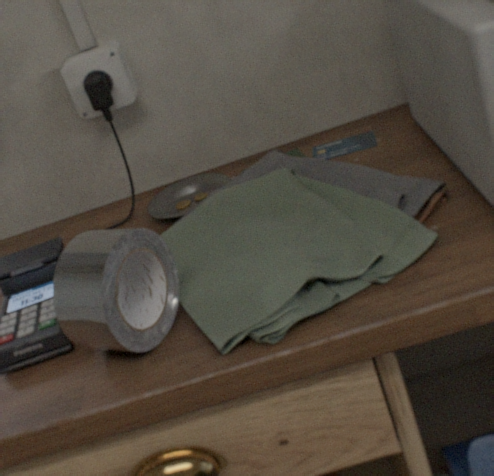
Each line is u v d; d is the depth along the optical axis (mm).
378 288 788
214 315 828
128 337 798
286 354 751
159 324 838
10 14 1135
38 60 1160
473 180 870
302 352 750
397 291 773
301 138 1194
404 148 1044
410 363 1338
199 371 769
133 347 803
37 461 808
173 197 1147
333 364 755
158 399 768
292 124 1201
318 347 748
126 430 781
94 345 817
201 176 1158
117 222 1155
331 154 1105
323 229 870
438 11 789
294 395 782
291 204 945
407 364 1338
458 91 808
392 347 749
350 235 835
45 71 1166
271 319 777
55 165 1221
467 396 1266
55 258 983
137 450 805
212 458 804
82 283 787
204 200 1026
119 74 1124
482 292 729
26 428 784
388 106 1192
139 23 1142
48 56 1158
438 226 850
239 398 783
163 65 1165
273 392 781
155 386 772
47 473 814
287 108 1192
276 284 802
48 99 1182
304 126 1203
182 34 1148
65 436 782
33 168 1222
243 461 812
